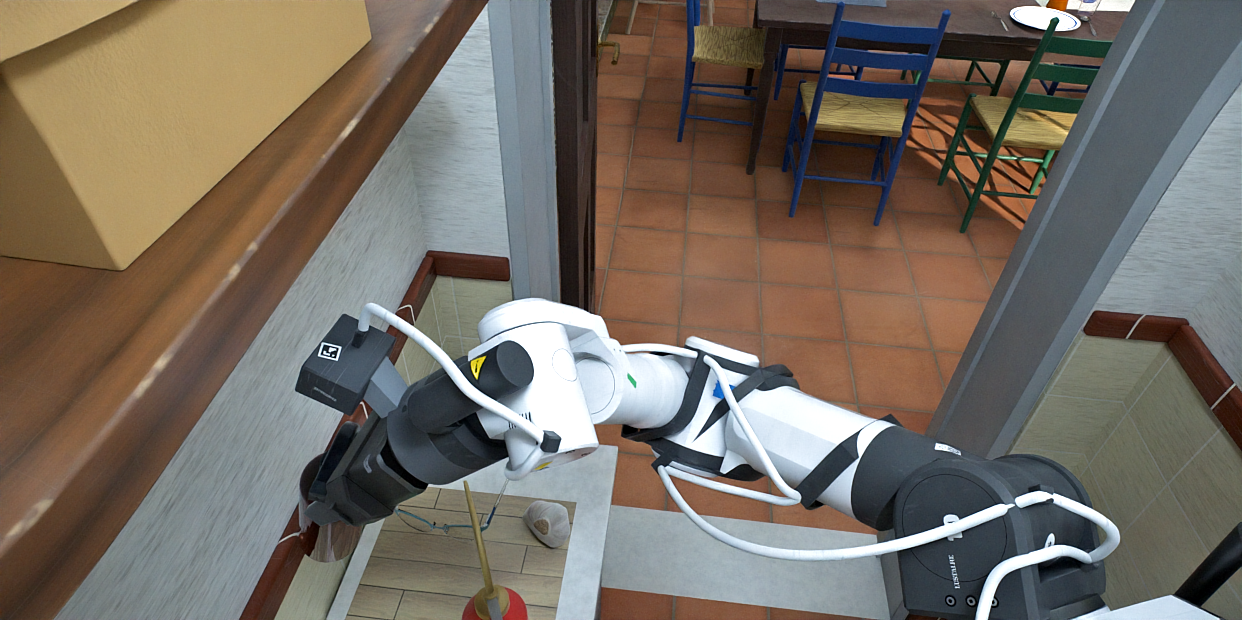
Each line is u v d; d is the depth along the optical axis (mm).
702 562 2022
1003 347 1429
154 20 292
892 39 2671
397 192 1103
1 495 218
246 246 307
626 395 618
